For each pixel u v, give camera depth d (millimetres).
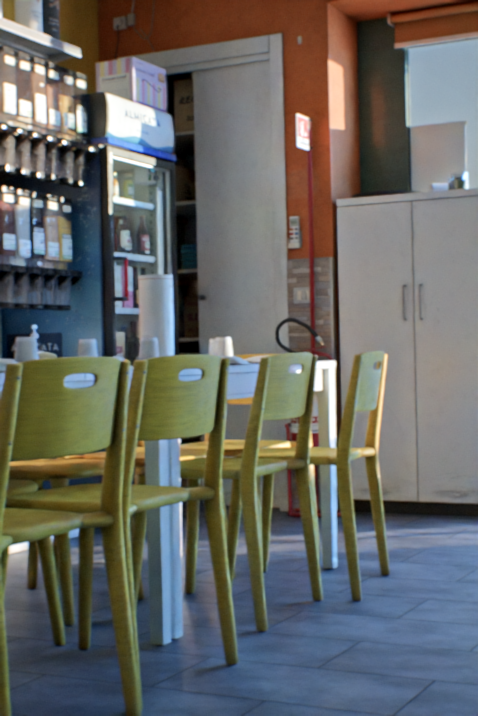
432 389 5647
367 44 6164
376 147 6152
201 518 5780
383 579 4120
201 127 6188
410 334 5690
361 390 3848
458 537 5009
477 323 5546
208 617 3583
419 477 5682
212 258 6172
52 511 2603
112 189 5323
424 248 5653
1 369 2743
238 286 6108
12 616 3660
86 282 5356
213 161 6160
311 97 5886
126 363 2534
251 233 6070
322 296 5860
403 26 6050
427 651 3117
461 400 5585
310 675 2910
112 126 5334
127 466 2650
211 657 3106
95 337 5340
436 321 5633
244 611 3656
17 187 5516
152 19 6250
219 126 6141
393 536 5077
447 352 5611
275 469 3623
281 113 5943
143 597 3863
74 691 2817
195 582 4144
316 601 3779
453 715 2565
